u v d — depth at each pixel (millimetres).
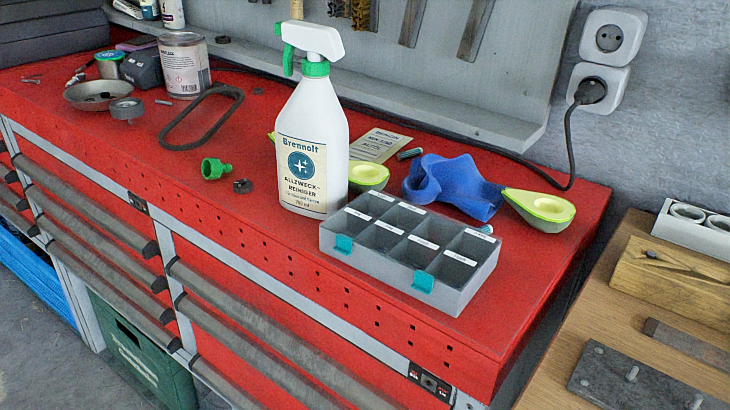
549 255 668
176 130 946
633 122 773
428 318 568
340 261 642
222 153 876
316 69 613
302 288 703
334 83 963
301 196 706
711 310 585
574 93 714
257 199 757
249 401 967
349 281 631
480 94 874
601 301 627
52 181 1117
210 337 982
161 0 1207
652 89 738
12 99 1098
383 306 608
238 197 760
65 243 1224
